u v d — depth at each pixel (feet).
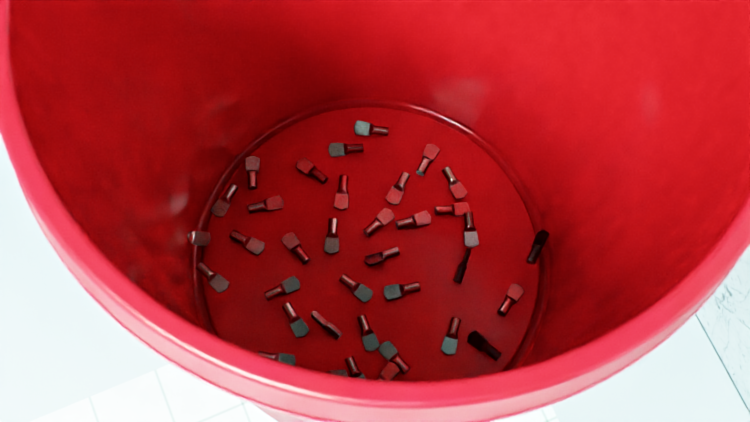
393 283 2.204
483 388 1.067
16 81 1.182
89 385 2.124
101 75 1.550
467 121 2.332
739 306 2.035
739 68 1.357
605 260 1.813
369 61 2.221
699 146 1.460
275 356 2.087
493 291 2.208
